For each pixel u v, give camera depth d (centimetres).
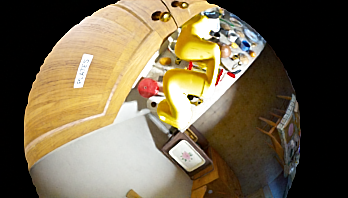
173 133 174.6
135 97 101.4
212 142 167.7
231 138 150.9
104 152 78.8
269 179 129.4
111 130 101.0
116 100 30.2
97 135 84.2
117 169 77.0
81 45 7.2
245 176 159.8
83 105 19.0
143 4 5.3
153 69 75.4
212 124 157.0
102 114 29.9
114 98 28.4
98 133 86.4
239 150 150.8
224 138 156.3
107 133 94.6
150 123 166.7
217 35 41.9
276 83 70.9
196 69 52.8
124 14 6.7
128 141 108.0
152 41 18.7
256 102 110.3
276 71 57.0
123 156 90.5
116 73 21.0
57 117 13.1
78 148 62.1
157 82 78.9
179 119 43.2
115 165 78.3
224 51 42.0
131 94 89.9
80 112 19.7
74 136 22.7
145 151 115.4
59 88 9.6
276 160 112.2
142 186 81.2
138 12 7.5
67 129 18.3
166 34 18.6
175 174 120.6
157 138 150.2
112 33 9.7
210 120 156.0
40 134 9.5
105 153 78.9
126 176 78.2
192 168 119.4
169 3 6.4
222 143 160.7
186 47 19.2
